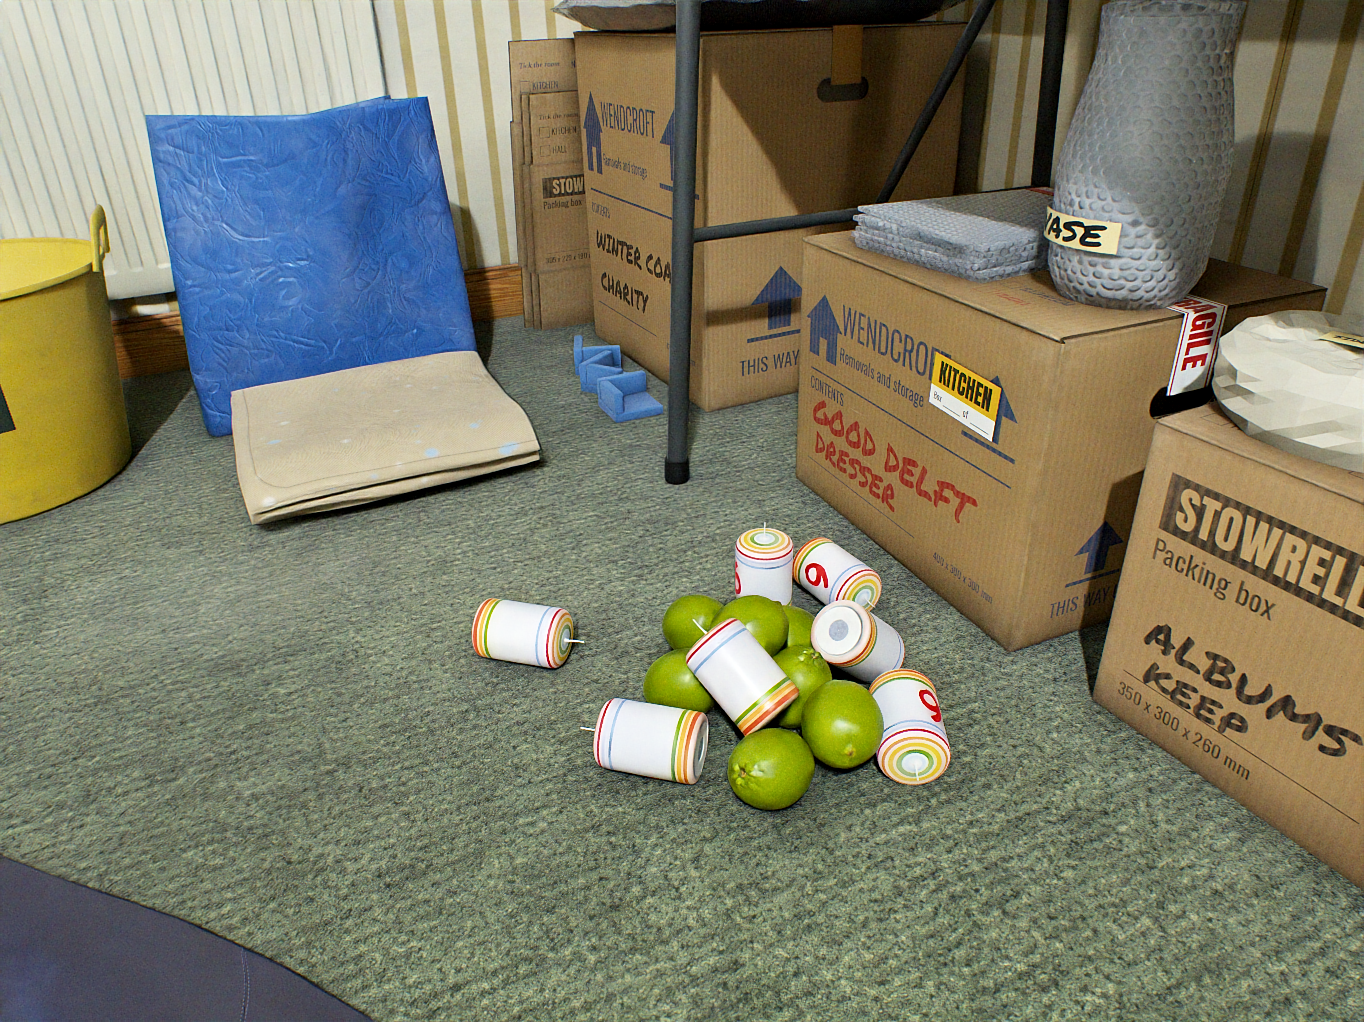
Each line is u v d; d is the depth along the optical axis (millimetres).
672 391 1118
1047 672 824
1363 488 564
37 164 1388
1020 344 750
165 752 769
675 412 1128
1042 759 731
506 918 619
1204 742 697
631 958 590
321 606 954
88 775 748
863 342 965
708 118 1178
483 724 789
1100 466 784
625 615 923
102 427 1197
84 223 1445
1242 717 662
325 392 1282
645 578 981
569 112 1539
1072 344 713
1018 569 811
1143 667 731
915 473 926
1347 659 584
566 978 579
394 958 595
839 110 1256
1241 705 661
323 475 1084
